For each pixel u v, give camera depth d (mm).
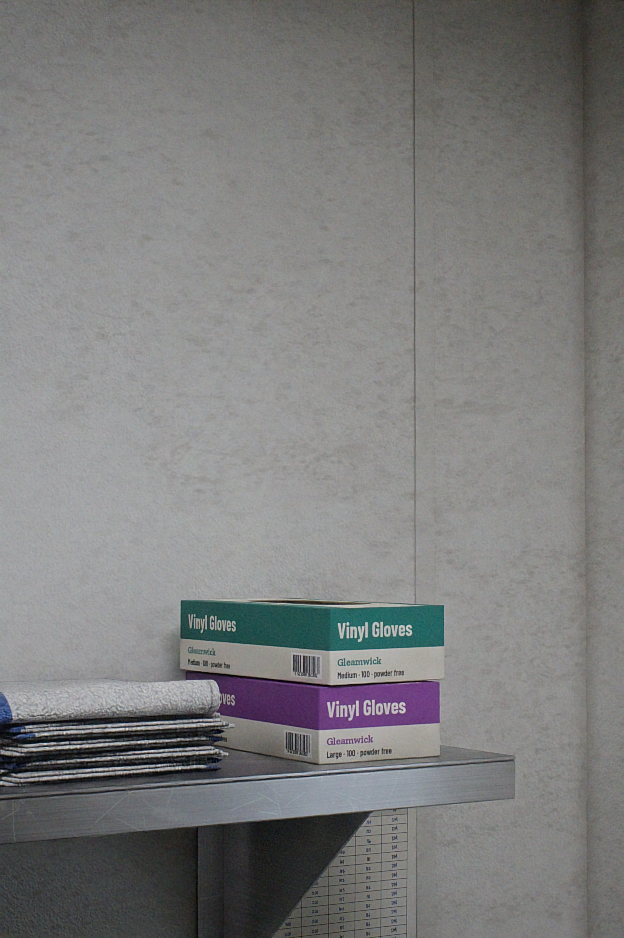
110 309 1920
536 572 2188
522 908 2165
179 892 1943
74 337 1899
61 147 1897
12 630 1857
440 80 2137
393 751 1747
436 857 2106
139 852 1921
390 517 2087
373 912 2061
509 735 2162
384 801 1702
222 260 1988
